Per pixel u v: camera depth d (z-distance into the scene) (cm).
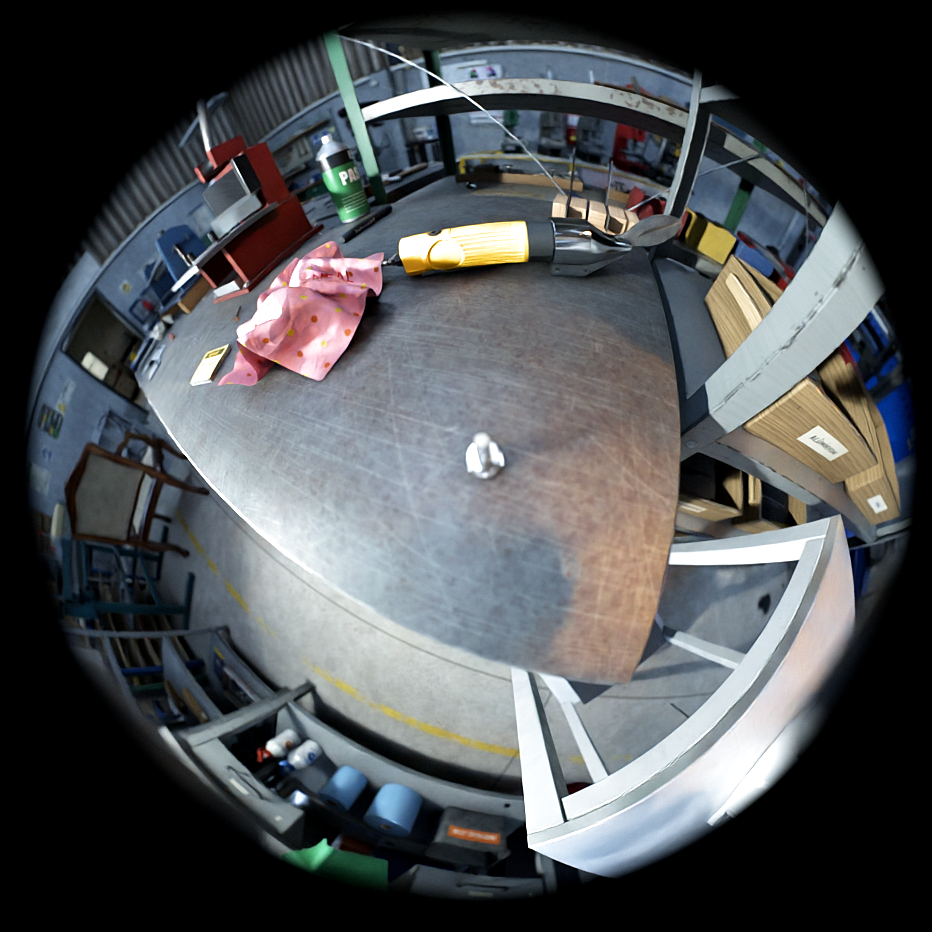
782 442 14.6
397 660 77.5
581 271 18.2
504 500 12.8
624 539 11.4
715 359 20.5
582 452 13.3
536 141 133.5
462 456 13.9
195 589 90.0
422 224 27.2
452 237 16.6
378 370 16.8
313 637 81.6
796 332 5.3
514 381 15.3
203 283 40.1
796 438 12.8
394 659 77.7
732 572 71.1
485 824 24.6
